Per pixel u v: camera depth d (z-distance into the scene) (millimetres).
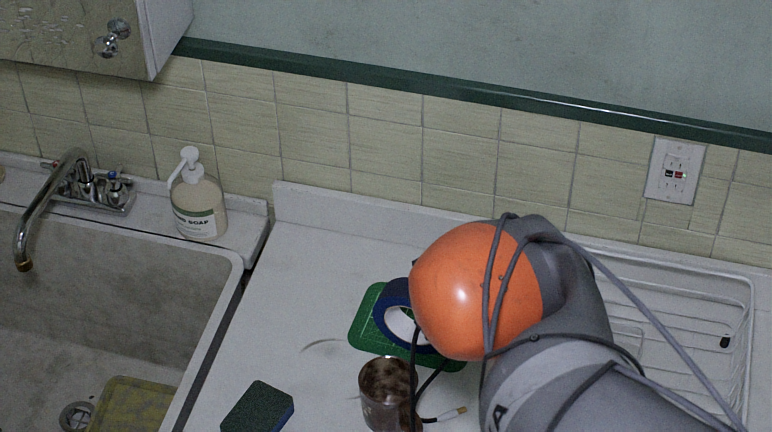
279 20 1575
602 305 1003
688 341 1654
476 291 1005
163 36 1512
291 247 1796
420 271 1030
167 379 2012
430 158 1676
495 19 1479
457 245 1030
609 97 1519
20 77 1784
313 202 1781
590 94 1524
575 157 1603
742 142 1496
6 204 1870
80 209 1859
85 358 2044
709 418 804
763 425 1547
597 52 1472
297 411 1581
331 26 1559
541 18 1458
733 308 1696
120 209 1830
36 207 1666
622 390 856
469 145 1637
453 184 1701
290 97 1662
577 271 1017
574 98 1535
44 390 1994
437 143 1651
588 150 1584
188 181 1735
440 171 1689
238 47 1624
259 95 1676
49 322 2043
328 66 1598
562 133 1575
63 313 2011
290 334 1676
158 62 1512
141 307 1934
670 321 1681
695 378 1607
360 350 1654
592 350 900
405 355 1643
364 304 1710
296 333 1677
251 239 1809
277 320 1695
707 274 1666
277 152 1751
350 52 1583
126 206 1835
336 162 1733
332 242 1802
